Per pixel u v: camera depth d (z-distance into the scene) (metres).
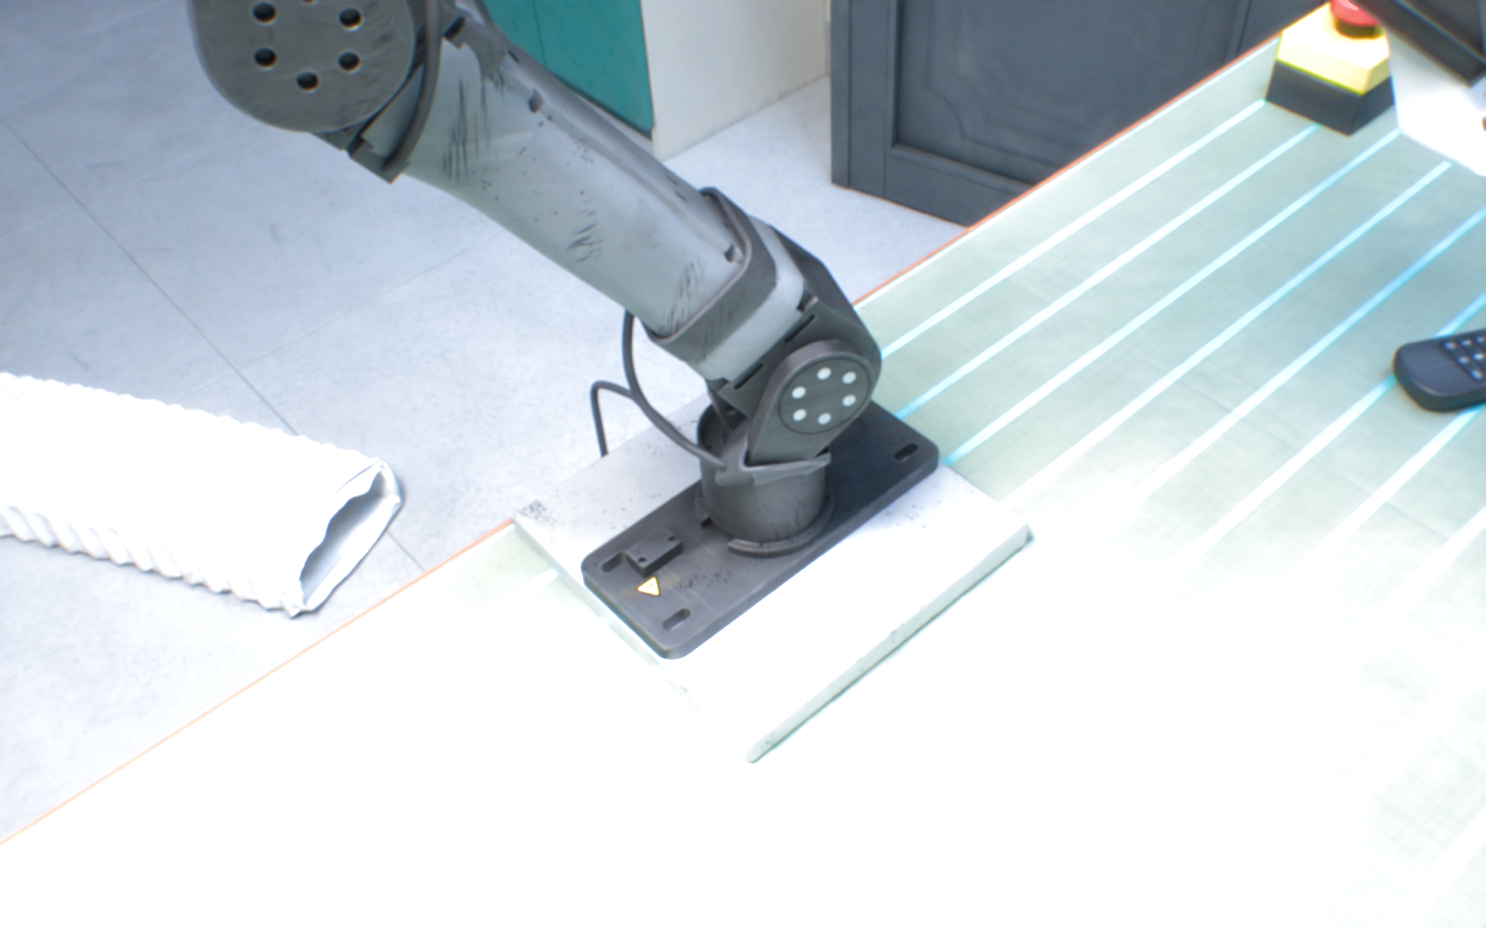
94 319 2.081
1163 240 0.838
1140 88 1.805
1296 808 0.569
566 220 0.473
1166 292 0.804
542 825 0.580
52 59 2.653
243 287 2.118
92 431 1.741
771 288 0.529
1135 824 0.567
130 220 2.260
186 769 0.609
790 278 0.534
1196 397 0.741
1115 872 0.553
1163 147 0.907
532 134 0.445
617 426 1.861
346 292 2.096
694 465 0.700
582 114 0.476
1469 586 0.644
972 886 0.552
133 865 0.577
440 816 0.586
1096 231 0.848
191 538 1.629
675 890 0.557
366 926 0.553
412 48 0.392
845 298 0.583
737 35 2.256
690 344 0.531
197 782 0.604
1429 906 0.537
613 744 0.607
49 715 1.574
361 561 1.714
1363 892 0.542
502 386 1.929
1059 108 1.898
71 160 2.397
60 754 1.537
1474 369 0.719
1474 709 0.598
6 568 1.736
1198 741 0.593
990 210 2.065
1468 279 0.798
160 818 0.592
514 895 0.559
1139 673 0.619
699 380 1.917
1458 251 0.817
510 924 0.550
